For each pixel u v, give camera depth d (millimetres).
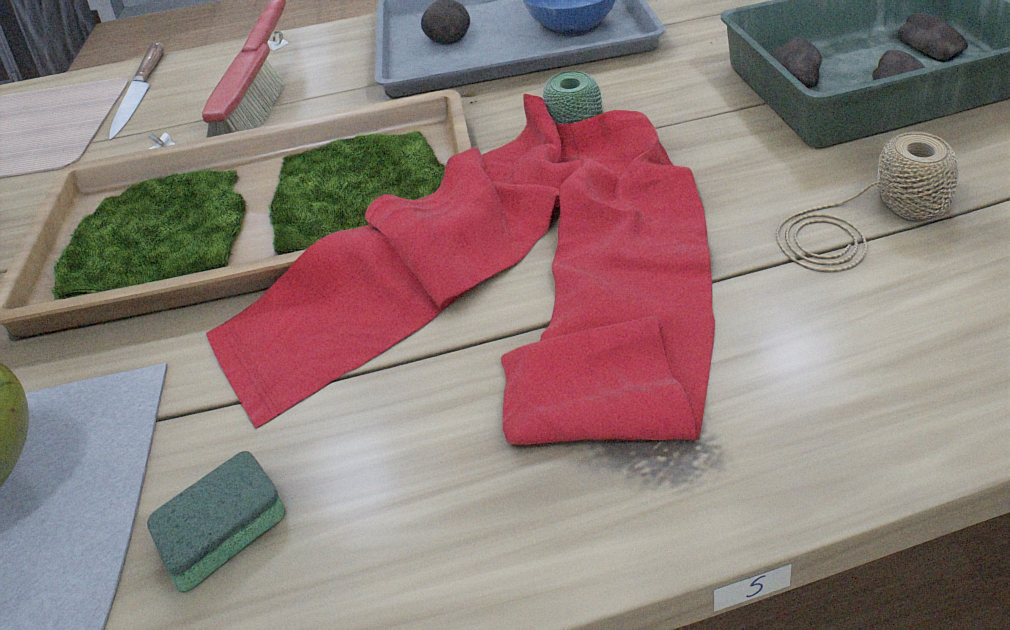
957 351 581
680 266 679
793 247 697
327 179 830
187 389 620
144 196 826
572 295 659
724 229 726
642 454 536
